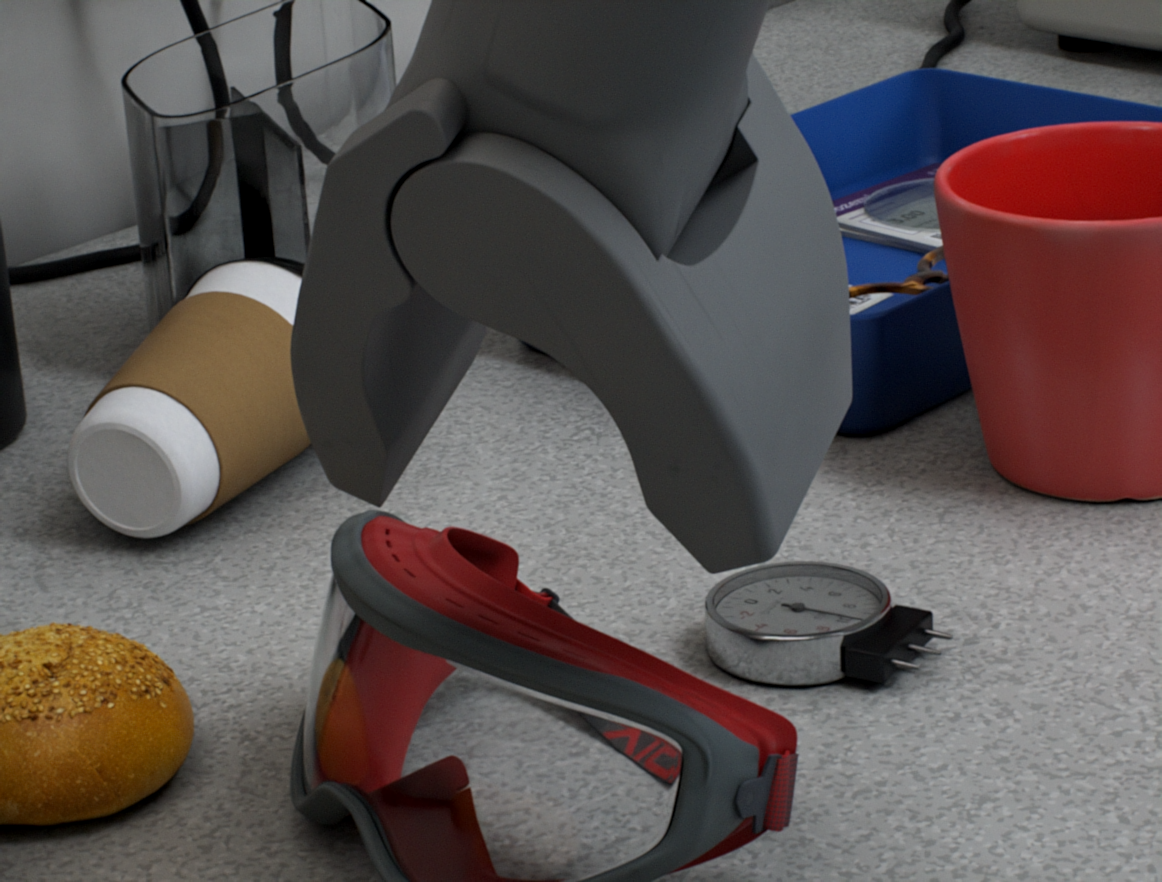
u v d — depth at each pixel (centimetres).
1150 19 141.9
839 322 72.3
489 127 65.2
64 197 129.7
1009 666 89.2
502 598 78.5
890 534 98.0
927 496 100.6
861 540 97.8
